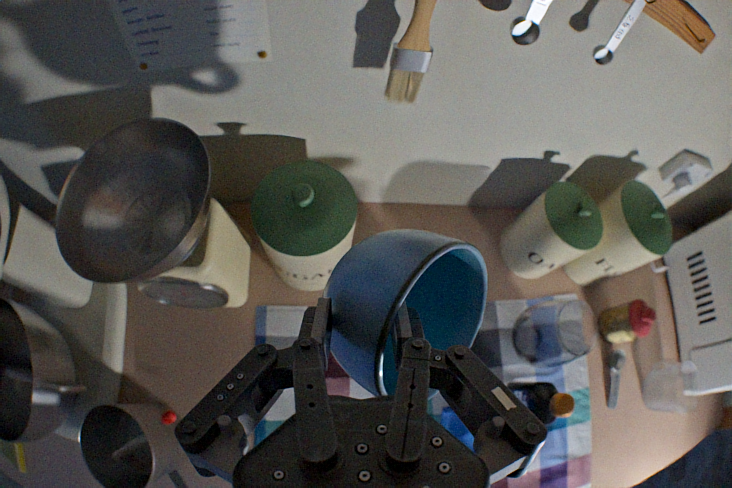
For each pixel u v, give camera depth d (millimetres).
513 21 224
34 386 243
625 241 429
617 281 595
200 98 326
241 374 125
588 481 449
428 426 107
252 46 271
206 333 474
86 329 411
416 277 168
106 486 266
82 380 384
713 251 465
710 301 467
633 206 421
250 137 401
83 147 362
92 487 349
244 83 315
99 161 293
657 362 543
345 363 191
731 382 371
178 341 464
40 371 261
